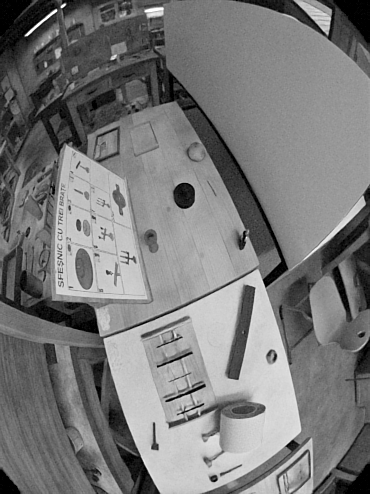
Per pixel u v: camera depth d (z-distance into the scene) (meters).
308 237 0.484
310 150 0.366
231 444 0.315
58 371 0.447
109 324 0.525
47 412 0.247
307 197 0.444
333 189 0.323
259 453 0.369
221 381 0.482
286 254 0.637
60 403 0.403
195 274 0.577
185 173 0.715
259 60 0.384
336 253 1.481
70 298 0.310
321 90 0.227
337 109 0.206
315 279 1.399
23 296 0.542
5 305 0.201
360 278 1.119
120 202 0.611
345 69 0.109
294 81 0.302
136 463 0.579
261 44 0.328
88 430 0.382
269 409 0.432
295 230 0.548
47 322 0.356
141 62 1.327
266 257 1.239
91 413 0.437
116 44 1.294
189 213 0.651
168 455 0.391
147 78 1.865
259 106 0.511
